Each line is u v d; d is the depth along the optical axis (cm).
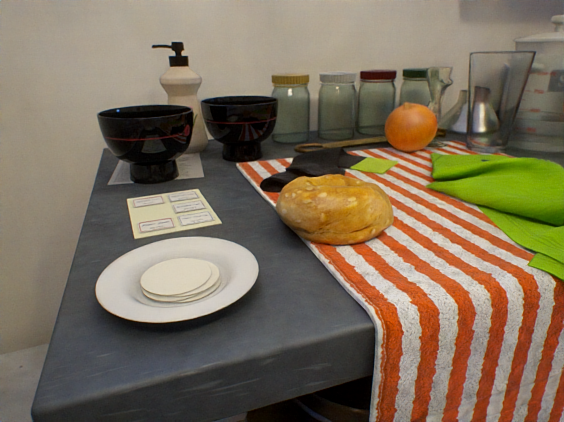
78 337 25.4
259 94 79.2
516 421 34.0
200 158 65.1
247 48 75.5
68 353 24.1
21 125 68.0
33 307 79.2
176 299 27.5
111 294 27.3
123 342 24.9
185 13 70.2
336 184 40.3
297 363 25.0
